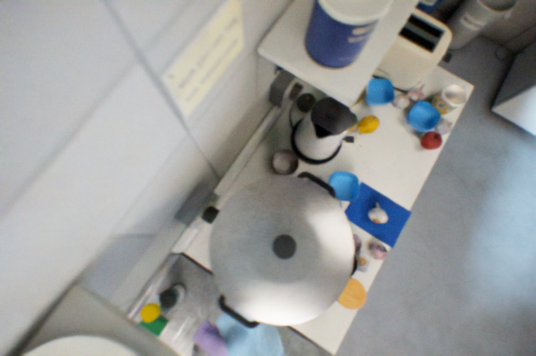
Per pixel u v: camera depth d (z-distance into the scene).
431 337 1.702
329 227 0.508
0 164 0.200
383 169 0.983
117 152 0.315
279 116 1.009
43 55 0.183
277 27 0.510
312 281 0.484
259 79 0.628
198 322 0.847
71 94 0.219
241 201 0.515
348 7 0.380
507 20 2.029
